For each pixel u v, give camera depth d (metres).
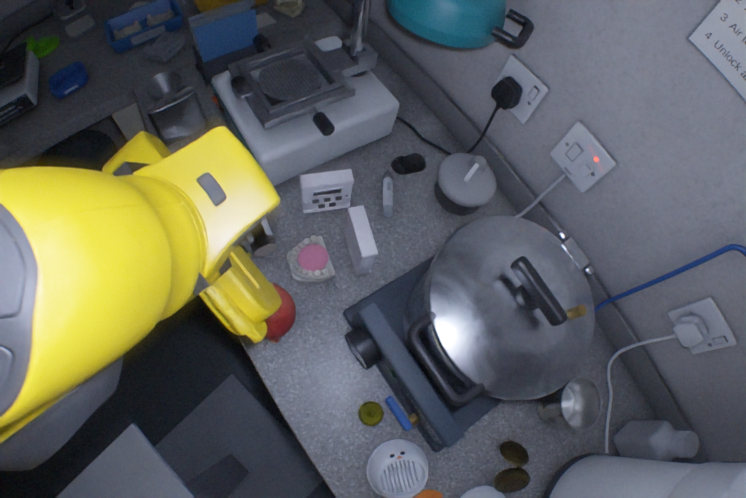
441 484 0.457
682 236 0.392
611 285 0.543
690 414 0.467
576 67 0.422
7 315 0.066
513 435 0.497
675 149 0.354
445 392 0.340
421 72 0.695
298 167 0.587
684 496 0.250
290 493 1.131
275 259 0.559
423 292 0.430
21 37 0.704
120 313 0.106
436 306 0.373
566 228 0.583
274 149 0.525
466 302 0.370
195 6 0.799
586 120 0.452
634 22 0.320
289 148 0.534
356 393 0.496
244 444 1.179
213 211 0.201
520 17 0.414
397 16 0.410
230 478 0.955
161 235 0.142
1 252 0.067
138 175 0.187
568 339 0.368
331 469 0.449
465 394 0.341
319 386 0.493
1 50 0.678
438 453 0.475
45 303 0.075
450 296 0.375
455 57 0.609
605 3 0.337
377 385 0.505
